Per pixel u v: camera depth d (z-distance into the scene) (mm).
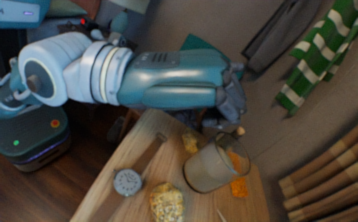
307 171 159
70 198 449
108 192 124
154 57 107
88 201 102
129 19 783
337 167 114
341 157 111
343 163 107
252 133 488
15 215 222
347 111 170
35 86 67
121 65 95
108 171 143
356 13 147
